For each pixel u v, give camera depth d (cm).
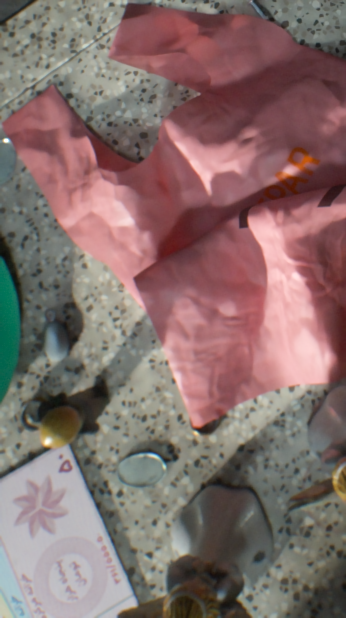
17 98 60.1
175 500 53.1
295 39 60.6
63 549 52.3
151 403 54.6
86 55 60.8
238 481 53.3
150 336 55.7
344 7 61.1
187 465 53.6
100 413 52.1
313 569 51.9
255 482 53.3
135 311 56.1
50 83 60.3
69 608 51.5
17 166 58.9
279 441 53.8
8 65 60.8
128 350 55.5
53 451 53.8
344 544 52.2
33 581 51.9
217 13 61.3
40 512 52.9
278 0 61.4
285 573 51.9
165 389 54.8
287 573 51.9
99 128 59.4
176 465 53.6
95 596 51.6
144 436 54.1
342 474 42.3
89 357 55.5
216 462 53.6
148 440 54.1
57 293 56.6
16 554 52.3
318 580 51.7
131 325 55.9
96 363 55.4
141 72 60.3
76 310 56.3
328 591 51.6
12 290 55.4
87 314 56.2
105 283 56.7
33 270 57.0
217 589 44.1
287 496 53.0
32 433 54.4
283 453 53.6
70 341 55.8
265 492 53.1
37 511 52.9
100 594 51.7
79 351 55.6
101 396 53.7
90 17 61.5
